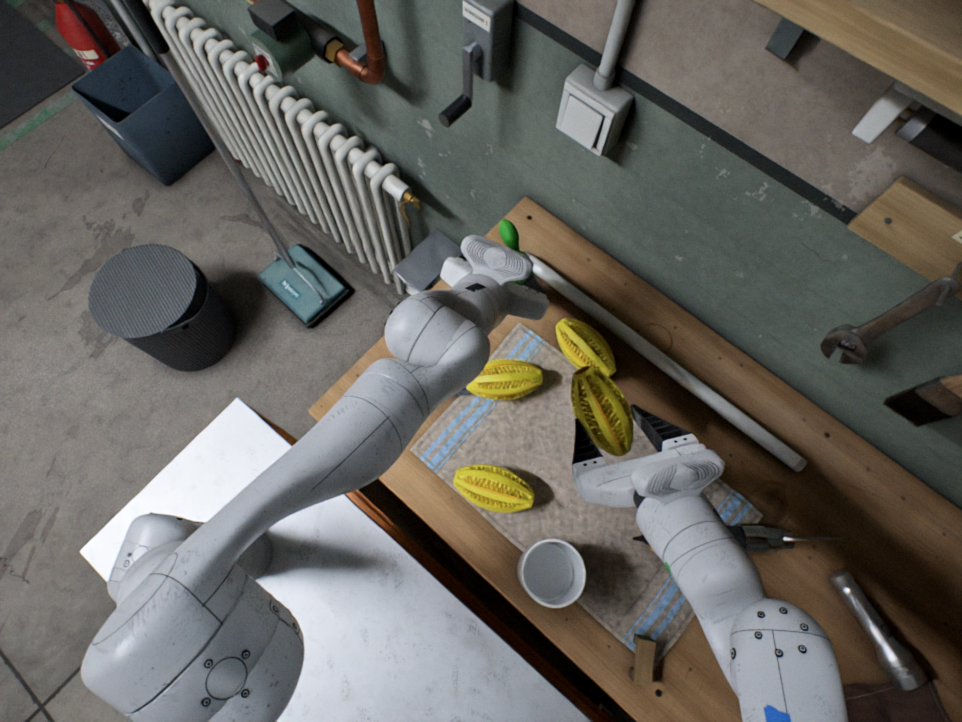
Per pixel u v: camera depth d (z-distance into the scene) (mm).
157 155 2037
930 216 576
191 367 1864
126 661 283
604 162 879
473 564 855
